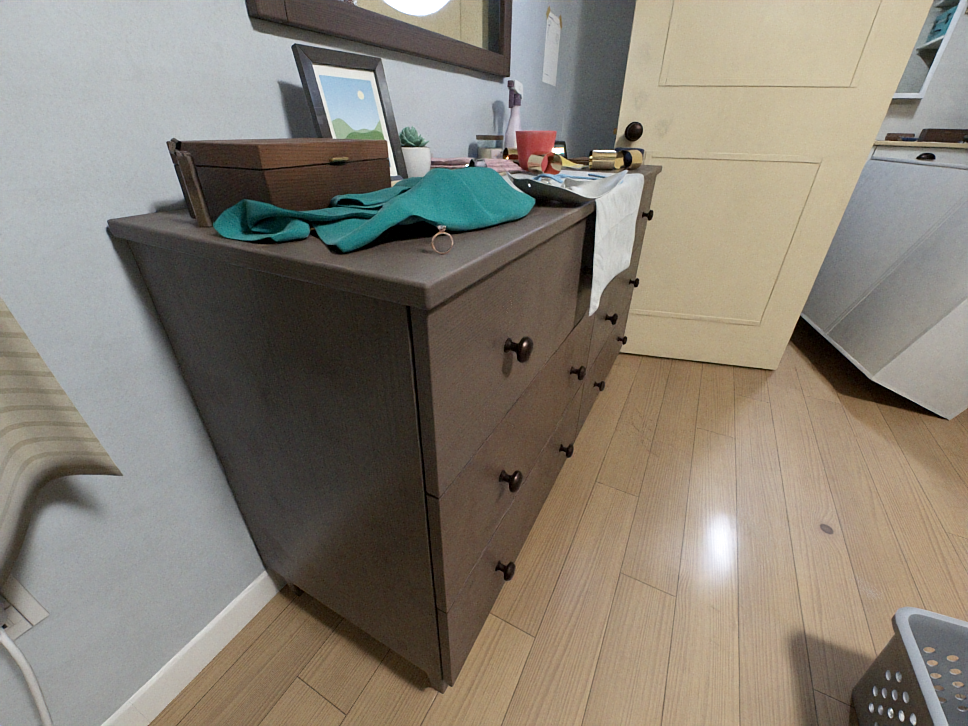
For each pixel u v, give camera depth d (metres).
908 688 0.615
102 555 0.582
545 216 0.540
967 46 2.680
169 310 0.539
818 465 1.283
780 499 1.162
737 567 0.978
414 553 0.516
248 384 0.526
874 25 1.195
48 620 0.542
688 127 1.421
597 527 1.072
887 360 1.458
